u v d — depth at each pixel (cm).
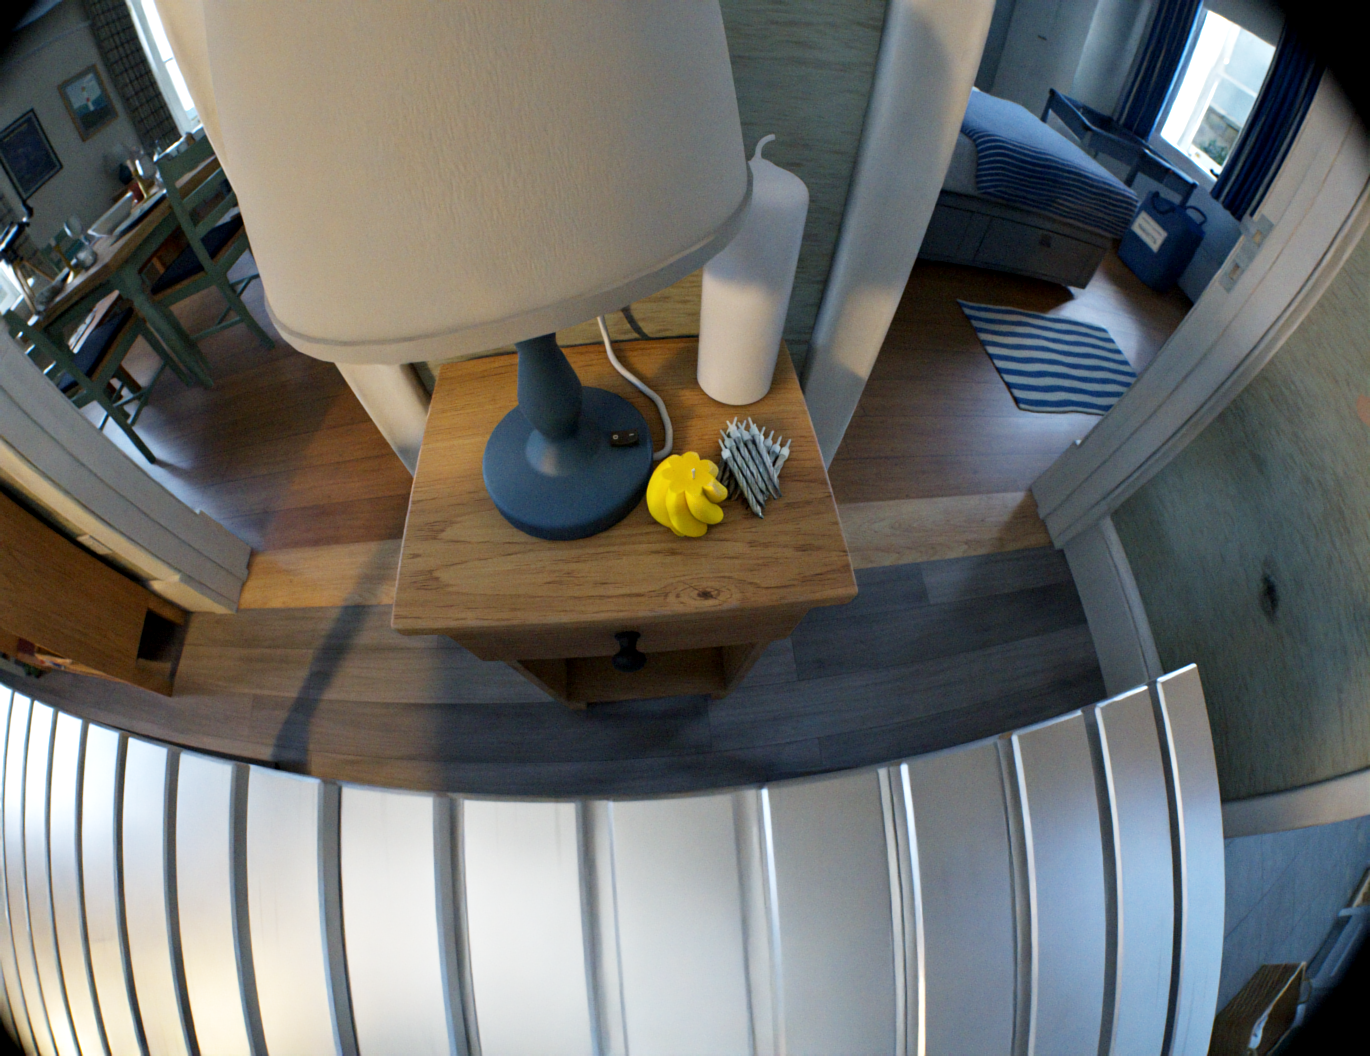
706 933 11.4
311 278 12.2
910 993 10.4
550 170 11.2
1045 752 13.1
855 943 11.0
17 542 48.1
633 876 12.3
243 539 118.0
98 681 94.1
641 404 43.7
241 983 9.2
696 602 35.2
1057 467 108.5
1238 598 54.9
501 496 36.7
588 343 50.3
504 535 37.9
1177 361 63.0
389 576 111.8
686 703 98.6
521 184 11.1
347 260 11.6
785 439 41.7
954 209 144.6
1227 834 45.4
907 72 23.4
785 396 44.0
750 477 38.6
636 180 12.6
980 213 144.5
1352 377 22.8
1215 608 61.2
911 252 39.4
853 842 12.5
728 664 84.3
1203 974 6.8
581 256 13.4
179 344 129.1
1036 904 10.7
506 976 10.7
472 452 41.7
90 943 7.5
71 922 7.6
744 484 38.3
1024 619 103.5
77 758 12.0
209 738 90.8
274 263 12.3
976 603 106.2
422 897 11.7
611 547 37.3
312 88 7.5
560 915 11.7
